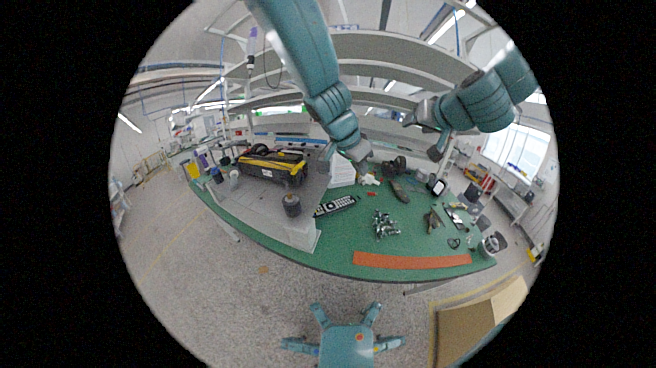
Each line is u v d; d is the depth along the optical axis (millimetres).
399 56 331
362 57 432
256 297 481
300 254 252
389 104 562
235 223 293
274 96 469
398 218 369
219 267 563
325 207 379
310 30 56
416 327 281
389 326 351
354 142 223
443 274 169
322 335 248
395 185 526
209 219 954
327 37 70
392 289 610
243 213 323
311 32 59
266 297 506
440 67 269
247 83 639
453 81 316
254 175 371
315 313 367
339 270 224
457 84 318
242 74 495
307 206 282
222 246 746
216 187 300
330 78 123
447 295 406
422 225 333
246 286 528
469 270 142
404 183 580
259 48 2352
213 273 489
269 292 547
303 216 253
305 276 720
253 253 799
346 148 230
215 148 749
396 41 227
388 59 392
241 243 848
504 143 1091
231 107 531
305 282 676
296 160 414
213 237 785
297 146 631
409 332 265
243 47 406
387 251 265
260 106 833
